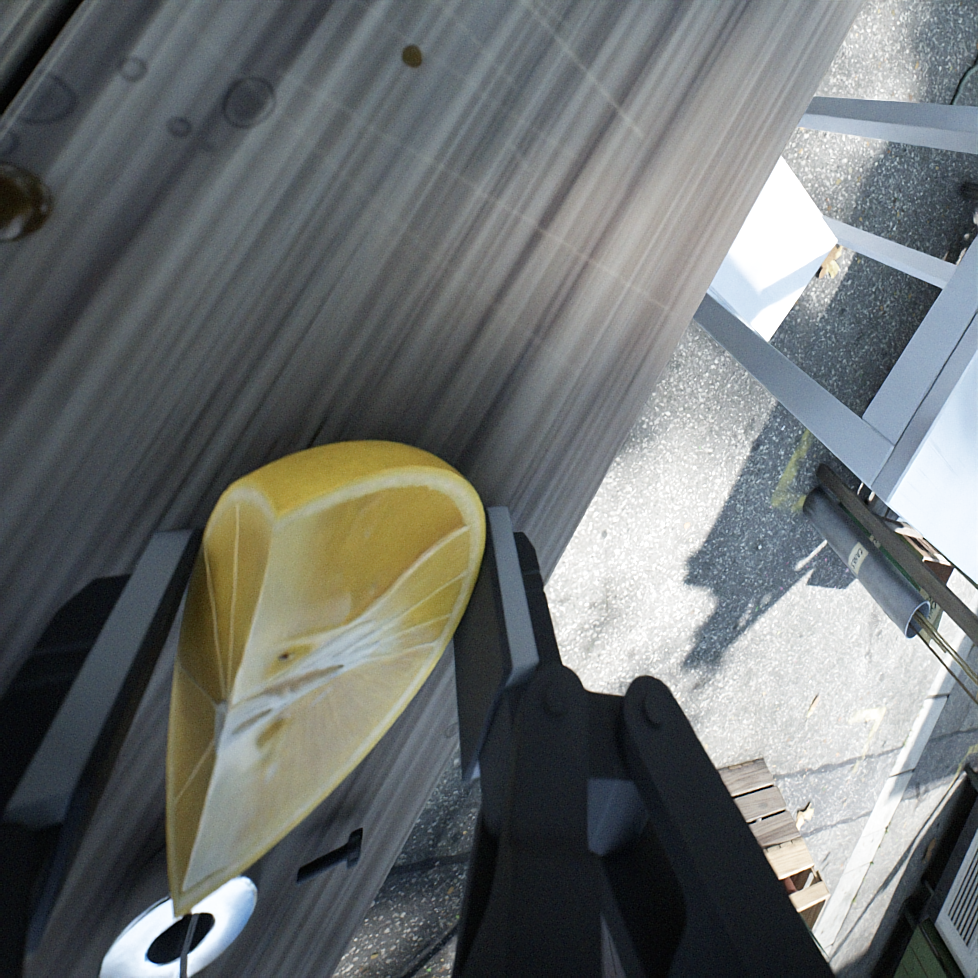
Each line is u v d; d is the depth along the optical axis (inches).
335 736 3.21
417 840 44.89
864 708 87.11
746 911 2.59
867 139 56.15
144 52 2.90
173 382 3.29
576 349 4.79
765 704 70.20
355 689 3.26
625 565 50.87
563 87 4.20
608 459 5.26
